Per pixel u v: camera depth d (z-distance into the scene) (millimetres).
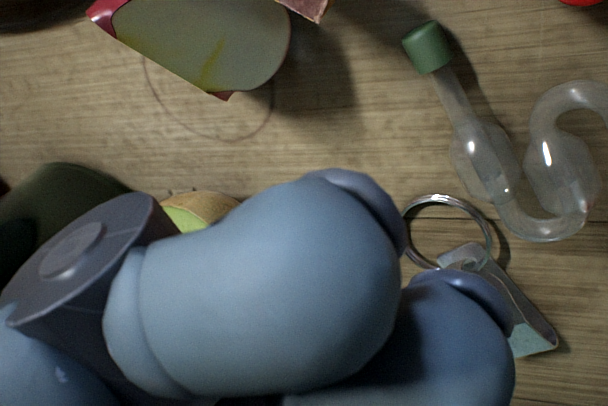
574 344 262
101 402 51
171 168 285
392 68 213
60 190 326
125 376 52
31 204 344
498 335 56
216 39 194
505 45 194
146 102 265
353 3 204
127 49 250
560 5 181
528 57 194
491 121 212
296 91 233
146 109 267
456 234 248
